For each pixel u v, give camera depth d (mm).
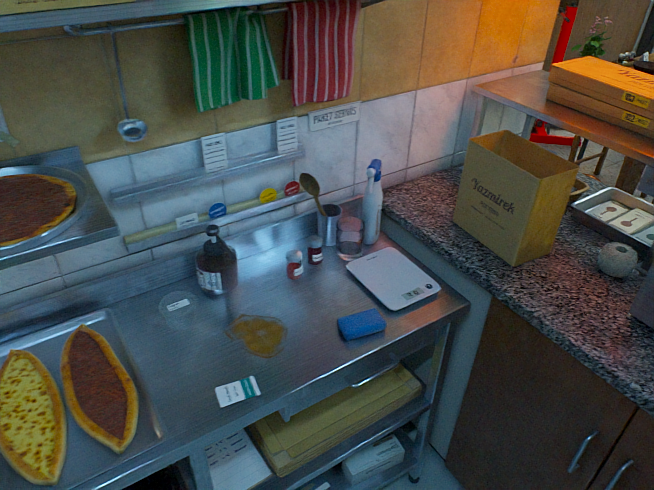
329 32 1183
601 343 1122
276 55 1216
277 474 1353
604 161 3940
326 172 1492
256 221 1444
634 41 5698
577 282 1288
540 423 1309
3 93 955
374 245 1517
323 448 1409
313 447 1388
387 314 1283
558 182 1220
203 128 1210
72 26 940
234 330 1229
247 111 1250
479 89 1590
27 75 961
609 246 1305
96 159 1112
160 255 1329
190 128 1193
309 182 1420
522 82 1629
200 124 1201
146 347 1180
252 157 1308
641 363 1078
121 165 1149
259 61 1120
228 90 1142
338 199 1576
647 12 5580
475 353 1478
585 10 4956
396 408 1536
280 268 1422
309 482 1621
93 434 974
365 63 1368
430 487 1832
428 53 1470
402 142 1600
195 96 1077
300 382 1108
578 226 1493
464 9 1458
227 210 1349
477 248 1396
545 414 1283
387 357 1306
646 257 1314
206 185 1295
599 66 1459
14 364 1105
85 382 1070
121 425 991
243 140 1286
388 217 1640
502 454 1485
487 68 1637
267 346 1188
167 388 1089
